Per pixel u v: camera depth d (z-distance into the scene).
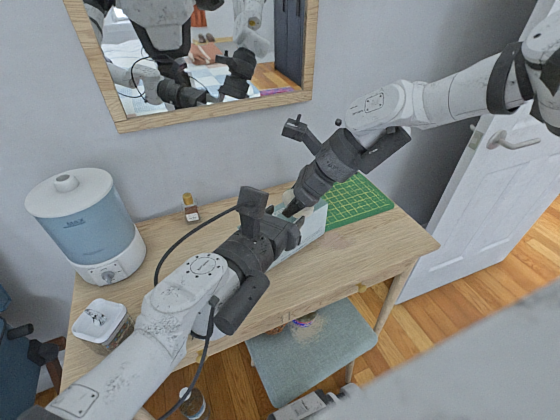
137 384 0.289
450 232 1.127
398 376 0.087
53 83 0.580
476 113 0.387
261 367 0.821
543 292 0.110
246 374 1.206
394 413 0.074
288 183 0.984
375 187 0.962
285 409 0.608
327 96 0.866
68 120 0.630
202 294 0.347
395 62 0.891
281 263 0.730
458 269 1.446
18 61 0.539
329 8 0.710
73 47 0.558
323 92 0.851
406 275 0.886
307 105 0.856
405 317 1.395
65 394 0.266
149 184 0.805
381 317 1.082
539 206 1.311
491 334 0.094
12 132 0.602
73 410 0.252
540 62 0.282
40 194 0.555
